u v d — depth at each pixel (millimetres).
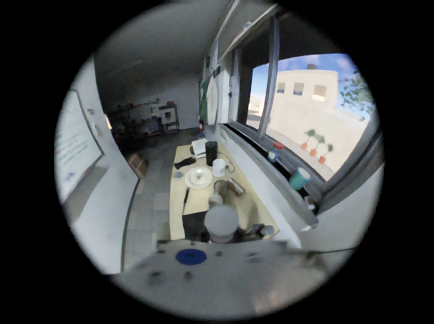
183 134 3225
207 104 938
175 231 275
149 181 1263
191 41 508
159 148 2274
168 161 1796
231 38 184
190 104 3061
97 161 319
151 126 2456
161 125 2945
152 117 2311
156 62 844
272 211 349
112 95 1082
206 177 583
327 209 89
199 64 1496
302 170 224
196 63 1413
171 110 2483
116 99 1319
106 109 1208
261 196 447
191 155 799
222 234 59
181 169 636
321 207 129
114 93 1067
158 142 2620
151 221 711
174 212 359
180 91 2545
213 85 763
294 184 232
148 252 354
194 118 3531
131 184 939
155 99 2201
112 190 489
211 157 615
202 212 382
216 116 1076
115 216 380
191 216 356
